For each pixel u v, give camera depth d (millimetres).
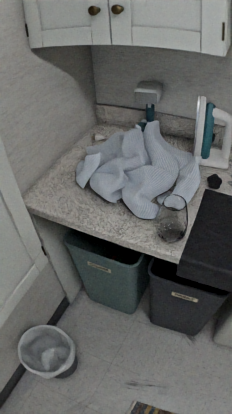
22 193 979
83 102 1170
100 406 1126
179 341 1378
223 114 878
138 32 591
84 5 591
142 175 845
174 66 981
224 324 1157
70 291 1542
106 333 1454
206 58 895
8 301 787
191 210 862
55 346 1379
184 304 1125
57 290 1436
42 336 1265
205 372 1215
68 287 1503
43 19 665
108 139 1160
